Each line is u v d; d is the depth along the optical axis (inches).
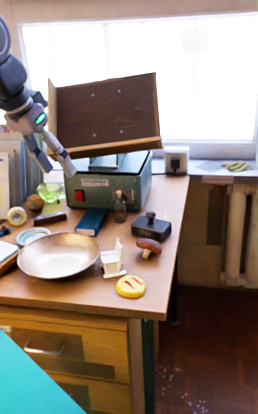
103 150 47.07
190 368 62.52
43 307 36.03
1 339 32.64
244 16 56.70
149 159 53.29
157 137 45.28
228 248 68.39
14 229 47.48
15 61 18.43
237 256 68.60
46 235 42.46
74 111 50.77
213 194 70.42
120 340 38.19
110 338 38.35
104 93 50.64
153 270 38.72
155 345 60.78
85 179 48.81
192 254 77.11
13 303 36.57
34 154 22.79
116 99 50.09
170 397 58.20
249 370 61.84
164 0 56.90
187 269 78.97
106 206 49.98
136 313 34.05
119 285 36.03
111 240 44.13
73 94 51.46
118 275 38.06
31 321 39.58
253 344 66.36
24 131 20.56
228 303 75.42
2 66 17.85
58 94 51.88
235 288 78.65
